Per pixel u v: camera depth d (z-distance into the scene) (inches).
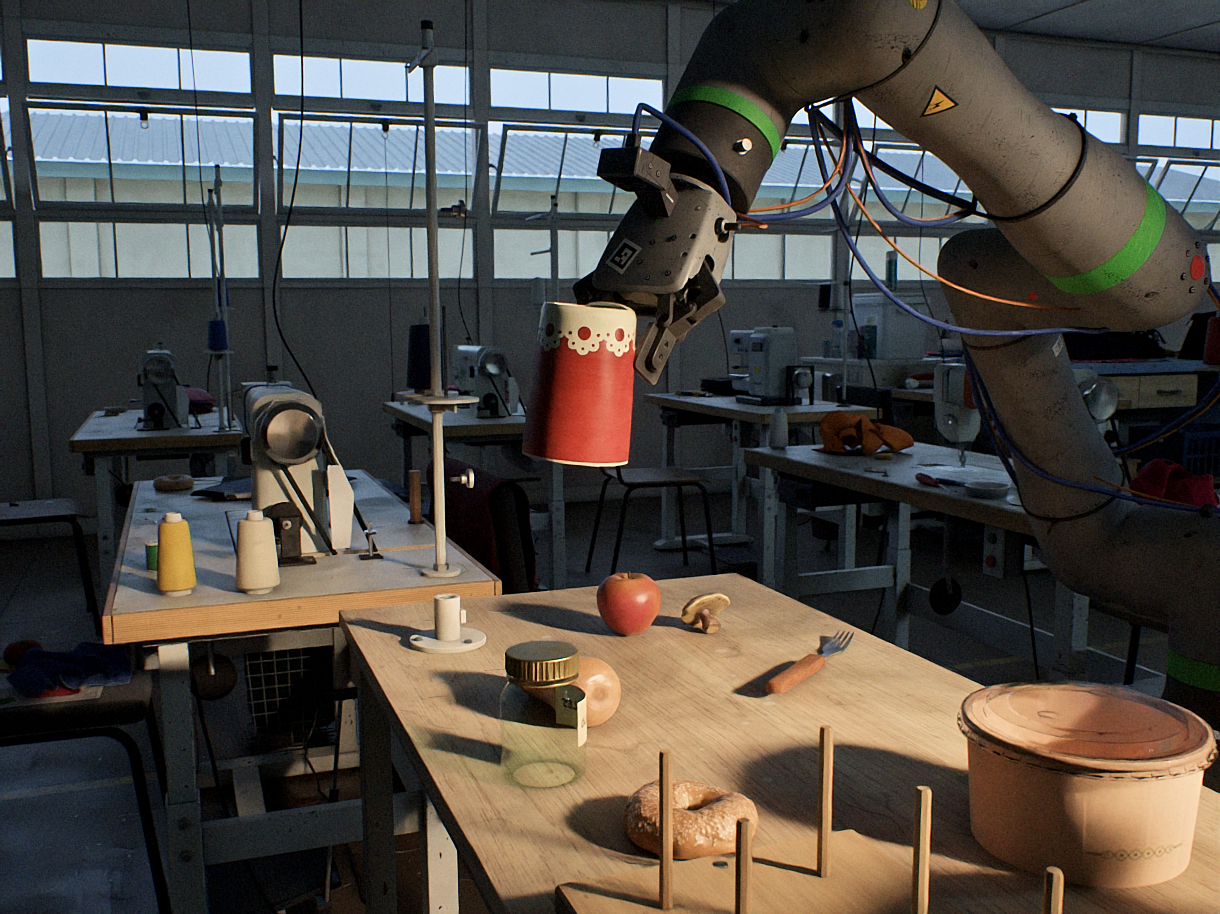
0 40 222.79
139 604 62.22
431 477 103.16
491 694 41.19
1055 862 27.31
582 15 262.52
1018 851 27.92
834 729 37.48
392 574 69.03
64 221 230.62
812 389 190.17
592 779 33.61
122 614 60.22
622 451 35.32
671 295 36.07
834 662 44.63
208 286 241.17
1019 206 39.91
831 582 131.53
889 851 28.96
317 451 72.81
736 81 37.51
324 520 76.09
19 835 100.19
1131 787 26.47
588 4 262.69
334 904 88.27
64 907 87.91
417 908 87.62
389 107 249.66
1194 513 52.49
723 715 38.87
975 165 38.78
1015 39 304.11
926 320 44.31
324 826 69.48
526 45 258.86
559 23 260.88
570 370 34.25
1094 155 39.58
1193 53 324.64
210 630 61.84
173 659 64.52
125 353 237.46
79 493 237.59
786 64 36.65
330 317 251.06
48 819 103.39
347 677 112.83
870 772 33.95
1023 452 53.92
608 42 265.42
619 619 47.49
